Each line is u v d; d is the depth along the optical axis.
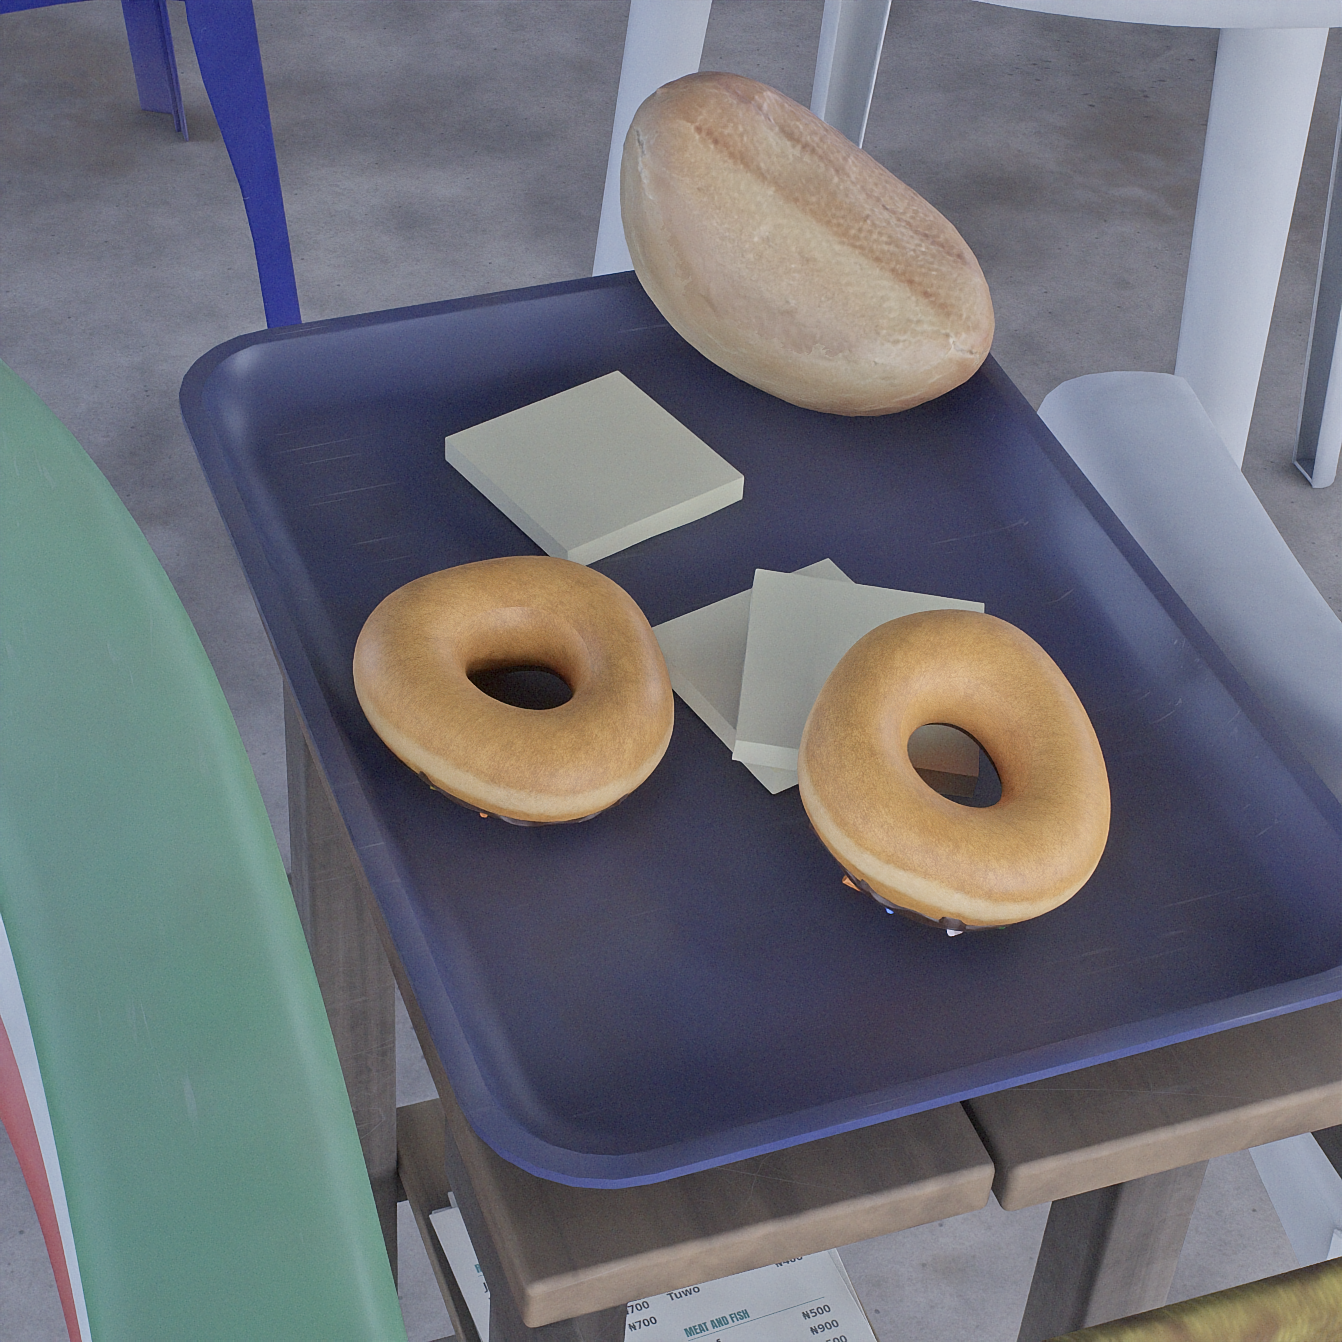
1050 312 2.396
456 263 2.398
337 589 0.919
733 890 0.826
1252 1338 0.766
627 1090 0.766
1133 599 0.917
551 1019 0.784
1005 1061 0.755
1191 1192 0.913
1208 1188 1.687
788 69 2.687
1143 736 0.888
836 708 0.808
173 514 2.116
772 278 0.962
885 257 0.968
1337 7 1.407
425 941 0.776
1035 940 0.818
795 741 0.847
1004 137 2.614
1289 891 0.837
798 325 0.967
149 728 0.703
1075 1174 0.767
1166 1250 0.933
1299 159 1.615
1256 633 1.018
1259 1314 0.766
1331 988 0.782
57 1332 1.561
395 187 2.484
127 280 2.349
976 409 0.999
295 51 2.656
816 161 0.976
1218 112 1.599
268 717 1.952
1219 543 1.080
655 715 0.835
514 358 1.018
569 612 0.858
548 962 0.800
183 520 2.112
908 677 0.819
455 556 0.936
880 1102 0.741
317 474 0.965
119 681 0.709
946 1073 0.750
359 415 0.992
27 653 0.714
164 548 2.085
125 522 0.739
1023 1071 0.752
